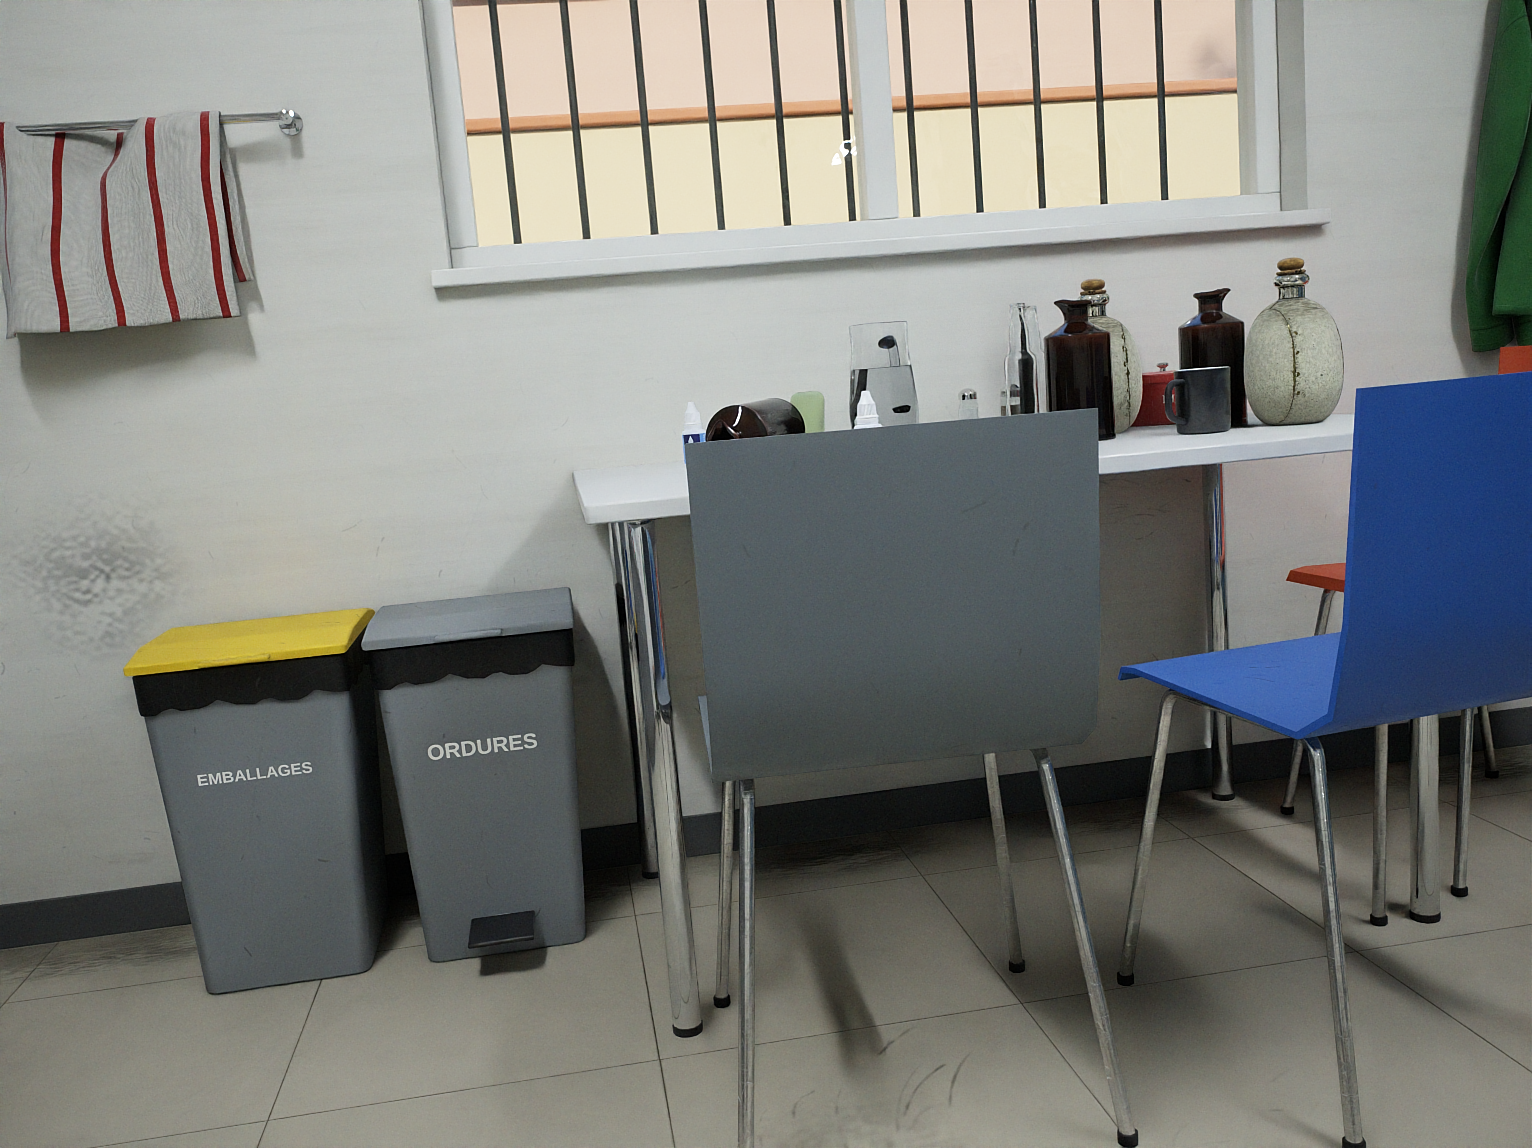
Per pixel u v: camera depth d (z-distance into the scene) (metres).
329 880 2.081
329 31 2.235
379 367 2.319
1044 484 1.372
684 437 2.174
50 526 2.271
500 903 2.132
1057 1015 1.804
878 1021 1.828
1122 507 2.566
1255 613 2.639
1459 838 2.069
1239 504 2.602
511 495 2.384
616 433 2.398
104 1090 1.815
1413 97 2.546
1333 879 1.475
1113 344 2.128
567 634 2.069
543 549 2.405
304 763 2.041
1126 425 2.168
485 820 2.103
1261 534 2.618
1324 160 2.535
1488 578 1.411
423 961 2.149
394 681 2.035
